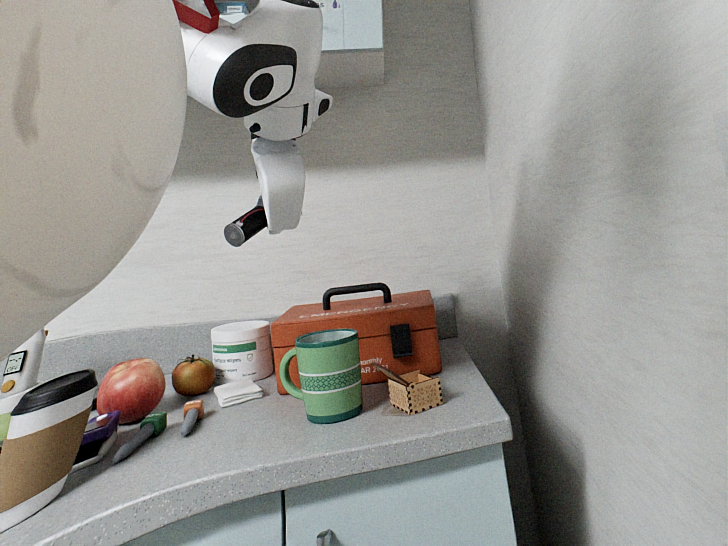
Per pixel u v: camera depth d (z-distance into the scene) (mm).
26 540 407
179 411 620
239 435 538
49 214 71
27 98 67
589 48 590
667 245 435
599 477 581
